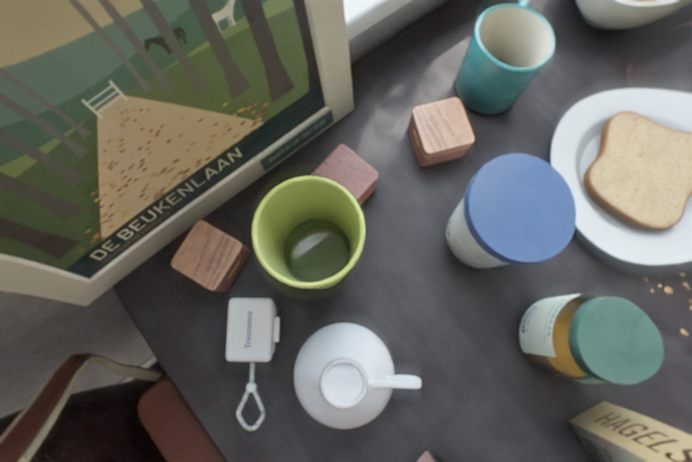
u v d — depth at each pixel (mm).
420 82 471
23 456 367
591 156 444
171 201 387
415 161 451
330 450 391
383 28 478
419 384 379
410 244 432
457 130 416
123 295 426
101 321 648
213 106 326
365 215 439
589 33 483
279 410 400
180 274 430
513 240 314
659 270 421
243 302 394
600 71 472
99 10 213
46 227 306
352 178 407
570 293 418
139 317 421
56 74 224
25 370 608
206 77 298
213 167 388
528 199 321
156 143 317
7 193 263
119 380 1057
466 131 415
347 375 359
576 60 475
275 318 396
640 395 396
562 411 394
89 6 209
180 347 414
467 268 426
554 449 386
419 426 394
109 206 336
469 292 420
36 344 557
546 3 493
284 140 424
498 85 397
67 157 270
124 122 280
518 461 385
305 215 380
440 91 468
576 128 437
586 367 298
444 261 427
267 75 338
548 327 342
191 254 394
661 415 392
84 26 214
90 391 509
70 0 204
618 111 441
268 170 450
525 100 465
